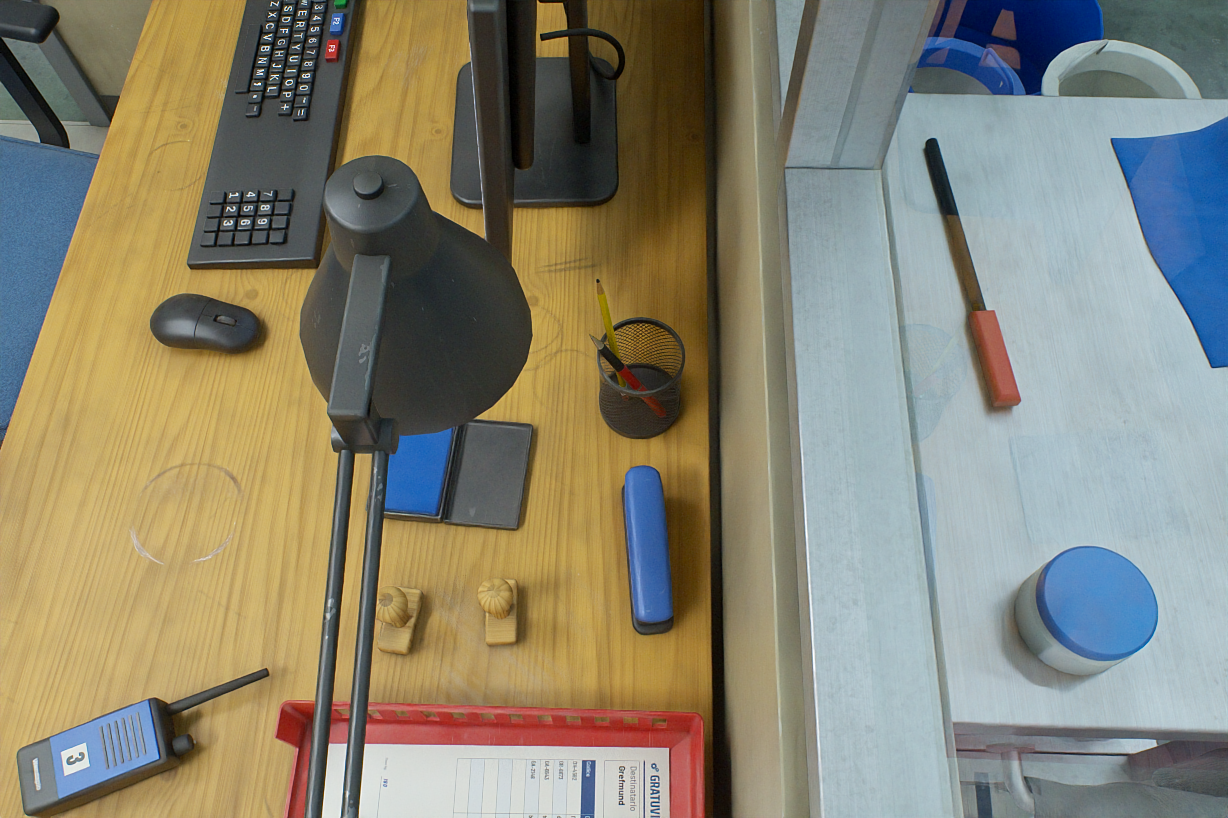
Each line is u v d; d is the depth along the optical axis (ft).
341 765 2.820
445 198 3.749
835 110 2.201
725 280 3.302
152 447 3.290
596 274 3.592
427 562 3.109
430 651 2.984
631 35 4.126
